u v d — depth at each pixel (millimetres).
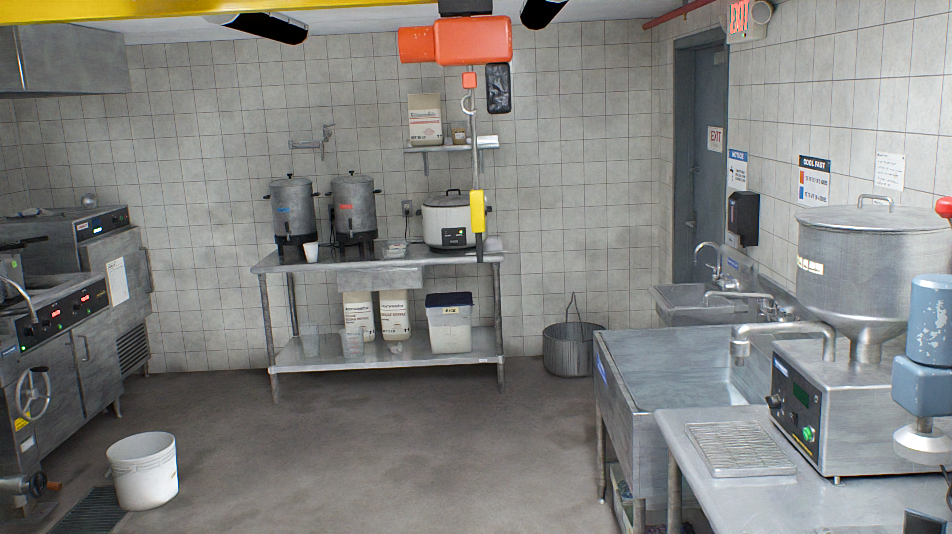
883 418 1674
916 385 1266
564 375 4769
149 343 5215
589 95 4836
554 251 5063
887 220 1632
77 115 4874
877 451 1691
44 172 4956
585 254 5067
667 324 3378
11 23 2484
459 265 5086
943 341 1245
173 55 4789
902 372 1305
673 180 4527
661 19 4152
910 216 1652
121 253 4746
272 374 4552
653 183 4960
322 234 5042
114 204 5001
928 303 1246
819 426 1706
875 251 1612
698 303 3627
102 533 3278
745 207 3141
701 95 4245
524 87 4826
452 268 5091
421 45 2455
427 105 4674
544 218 5013
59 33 3464
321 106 4857
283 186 4512
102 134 4900
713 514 1615
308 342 4977
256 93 4840
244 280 5113
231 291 5131
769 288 2994
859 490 1671
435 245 4538
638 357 3172
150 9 2484
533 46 4770
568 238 5043
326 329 5188
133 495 3413
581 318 5166
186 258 5081
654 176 4950
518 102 4847
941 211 1318
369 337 4905
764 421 2037
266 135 4898
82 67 3650
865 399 1664
